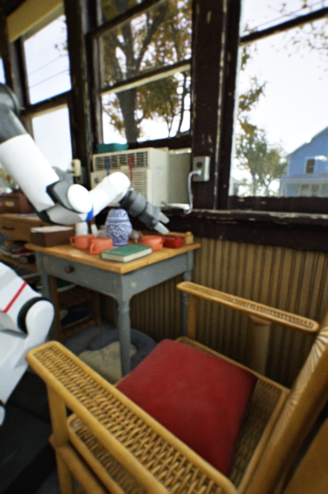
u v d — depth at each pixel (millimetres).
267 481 258
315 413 215
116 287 939
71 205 635
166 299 1544
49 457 830
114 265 883
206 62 1128
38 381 1056
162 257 1054
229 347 1344
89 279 1038
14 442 819
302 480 205
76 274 1088
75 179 1806
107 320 1946
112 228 1108
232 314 1296
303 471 205
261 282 1175
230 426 554
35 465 779
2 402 825
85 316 1812
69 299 1658
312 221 952
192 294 915
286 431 237
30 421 895
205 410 570
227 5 1057
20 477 732
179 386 632
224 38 1077
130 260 940
